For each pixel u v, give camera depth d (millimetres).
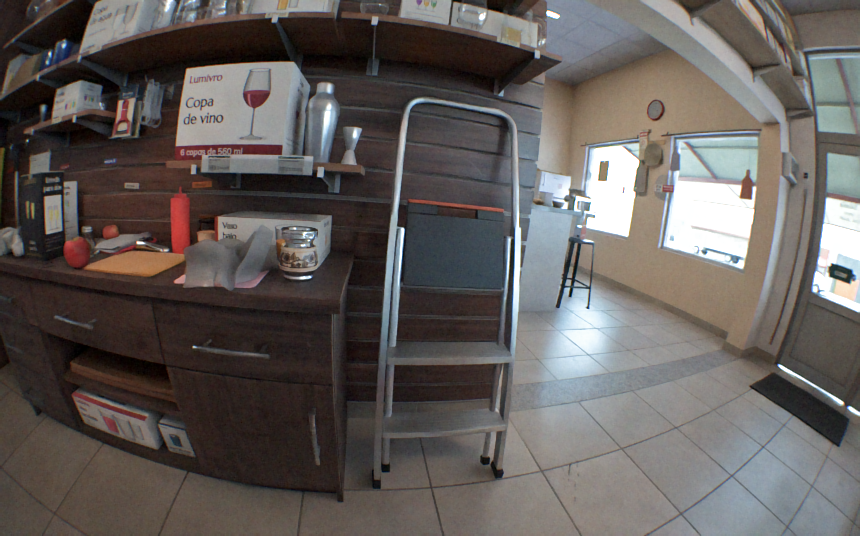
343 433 866
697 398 1273
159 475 596
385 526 669
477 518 719
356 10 765
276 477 648
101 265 483
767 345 1620
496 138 947
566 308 2738
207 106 573
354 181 906
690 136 2568
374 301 1008
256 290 537
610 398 1349
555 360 1745
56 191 449
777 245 1514
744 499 543
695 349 1909
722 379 1433
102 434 544
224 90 572
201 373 548
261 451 620
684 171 4882
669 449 934
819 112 1282
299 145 783
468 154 945
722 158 3607
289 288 573
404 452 978
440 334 1079
